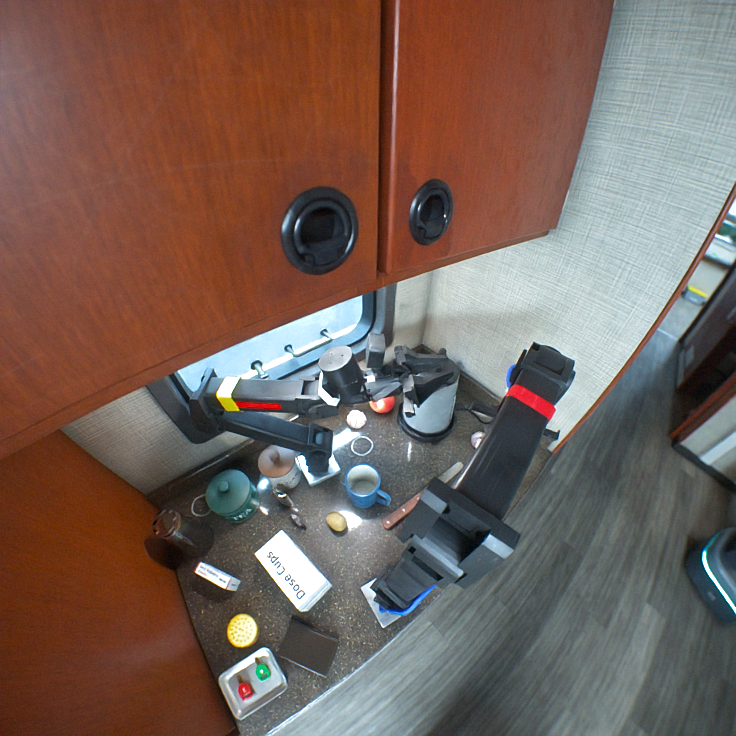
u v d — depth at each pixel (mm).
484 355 810
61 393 119
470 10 132
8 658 103
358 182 177
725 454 1258
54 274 93
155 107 86
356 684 823
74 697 131
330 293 219
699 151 239
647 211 341
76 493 329
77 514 307
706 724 436
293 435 581
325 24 101
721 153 217
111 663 199
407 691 799
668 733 472
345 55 118
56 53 50
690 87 205
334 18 101
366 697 784
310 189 158
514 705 715
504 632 949
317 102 128
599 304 482
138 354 144
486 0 131
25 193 70
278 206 153
